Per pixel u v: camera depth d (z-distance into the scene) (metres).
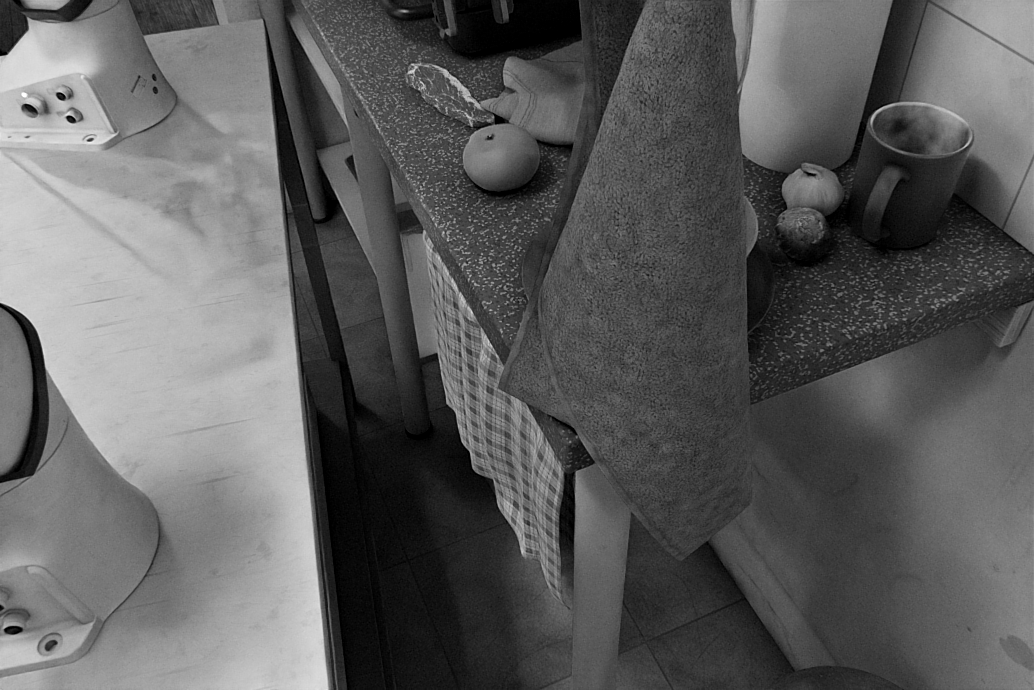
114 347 0.858
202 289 0.910
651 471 0.588
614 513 0.787
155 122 1.121
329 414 1.672
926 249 0.774
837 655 1.315
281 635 0.651
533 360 0.638
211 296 0.902
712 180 0.461
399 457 1.786
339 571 1.448
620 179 0.463
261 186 1.026
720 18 0.418
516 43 1.044
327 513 1.517
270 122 1.116
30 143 1.091
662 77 0.427
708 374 0.540
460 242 0.804
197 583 0.683
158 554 0.701
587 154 0.540
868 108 0.893
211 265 0.935
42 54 1.042
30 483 0.583
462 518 1.684
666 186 0.458
